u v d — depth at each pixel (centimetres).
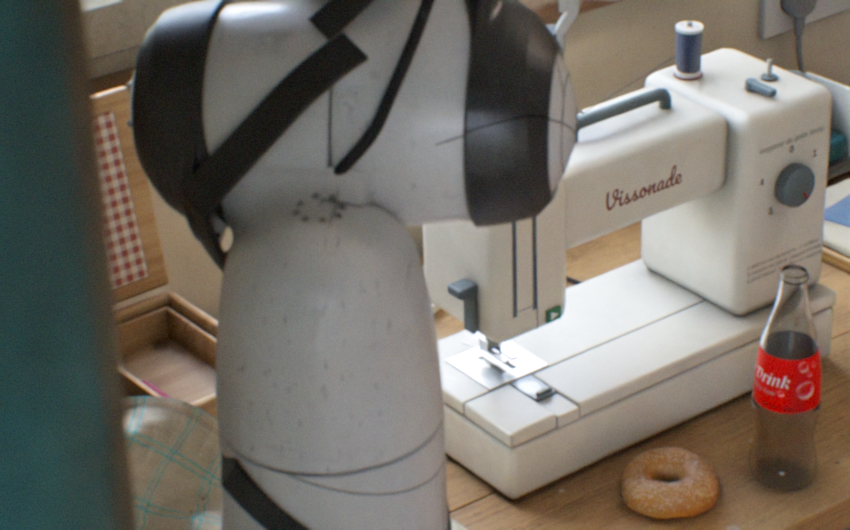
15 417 41.3
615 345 199.7
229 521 105.5
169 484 183.9
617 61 245.5
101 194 41.7
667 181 192.3
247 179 102.3
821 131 199.6
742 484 192.7
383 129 101.1
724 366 201.2
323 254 97.8
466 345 200.5
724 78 201.3
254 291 98.3
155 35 104.5
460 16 102.7
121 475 44.4
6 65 38.4
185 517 182.5
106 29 214.8
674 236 206.5
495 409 190.5
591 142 189.9
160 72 103.3
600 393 192.4
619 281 210.5
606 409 193.5
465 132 100.6
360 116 101.1
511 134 100.6
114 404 43.6
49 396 41.8
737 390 203.7
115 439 43.9
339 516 101.5
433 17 102.7
